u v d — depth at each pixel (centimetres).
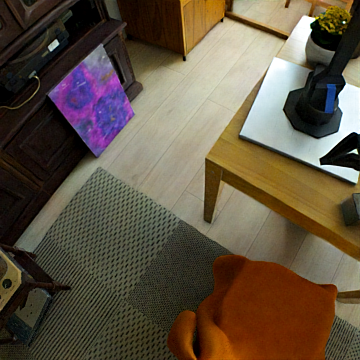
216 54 206.2
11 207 143.2
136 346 129.4
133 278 143.8
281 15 223.5
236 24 220.6
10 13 96.7
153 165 170.7
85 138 158.1
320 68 89.8
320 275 137.2
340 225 74.5
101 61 140.8
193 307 135.8
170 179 166.1
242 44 209.5
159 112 186.5
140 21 193.4
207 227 153.0
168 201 160.7
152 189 164.4
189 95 190.8
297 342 85.7
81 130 152.5
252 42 210.0
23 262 134.7
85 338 132.1
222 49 208.2
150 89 195.6
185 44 190.6
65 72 129.9
